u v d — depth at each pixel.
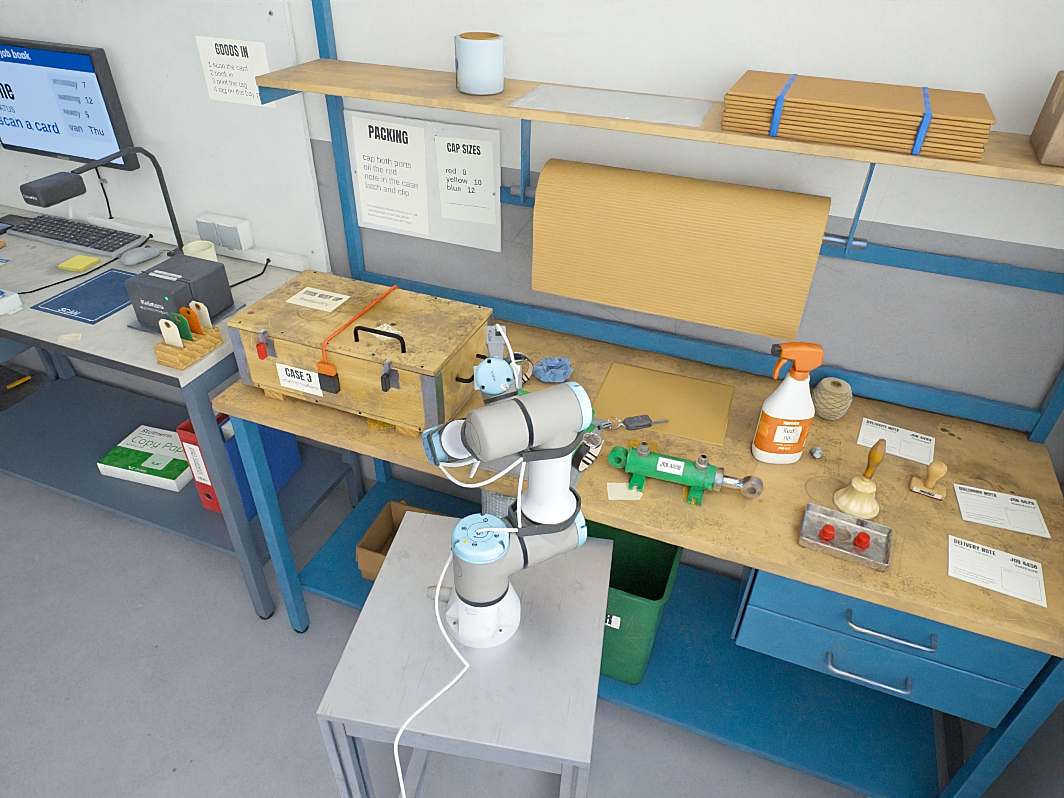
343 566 2.073
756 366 1.656
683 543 1.270
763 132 1.170
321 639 2.074
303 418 1.515
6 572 2.249
